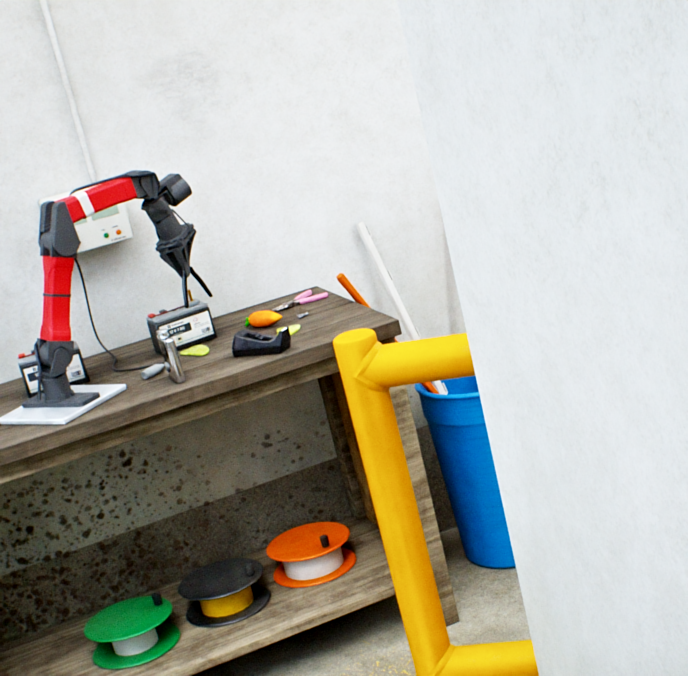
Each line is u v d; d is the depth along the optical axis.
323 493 4.078
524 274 1.778
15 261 3.577
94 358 3.669
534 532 2.020
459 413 3.777
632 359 1.596
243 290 3.847
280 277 3.884
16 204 3.548
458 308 4.133
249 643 3.473
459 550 4.129
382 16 3.846
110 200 3.283
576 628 1.994
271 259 3.862
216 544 3.973
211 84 3.690
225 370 3.306
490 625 3.661
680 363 1.503
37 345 3.270
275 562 3.899
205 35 3.656
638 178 1.460
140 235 3.697
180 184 3.392
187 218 3.740
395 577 2.703
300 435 4.009
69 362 3.260
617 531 1.774
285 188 3.835
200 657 3.453
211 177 3.743
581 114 1.522
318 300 3.764
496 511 3.879
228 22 3.674
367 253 3.976
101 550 3.835
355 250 3.959
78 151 3.584
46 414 3.220
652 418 1.598
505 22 1.609
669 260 1.457
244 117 3.746
